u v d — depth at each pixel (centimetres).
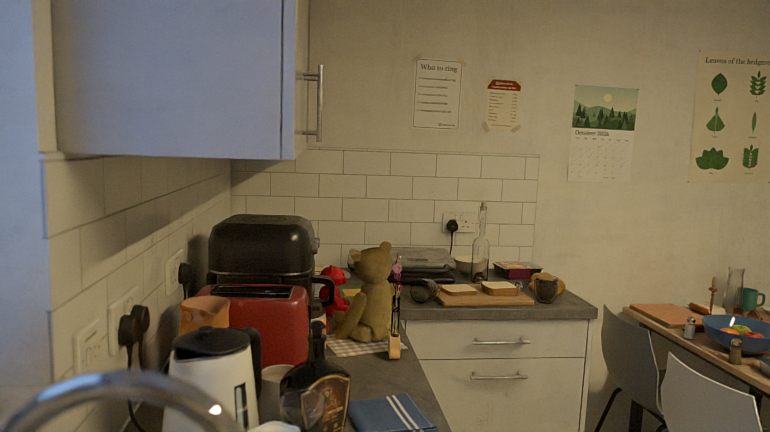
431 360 189.4
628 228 257.0
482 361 191.9
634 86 248.0
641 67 247.2
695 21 247.5
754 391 263.2
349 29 228.5
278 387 103.0
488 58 237.7
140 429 100.0
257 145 79.8
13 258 72.8
